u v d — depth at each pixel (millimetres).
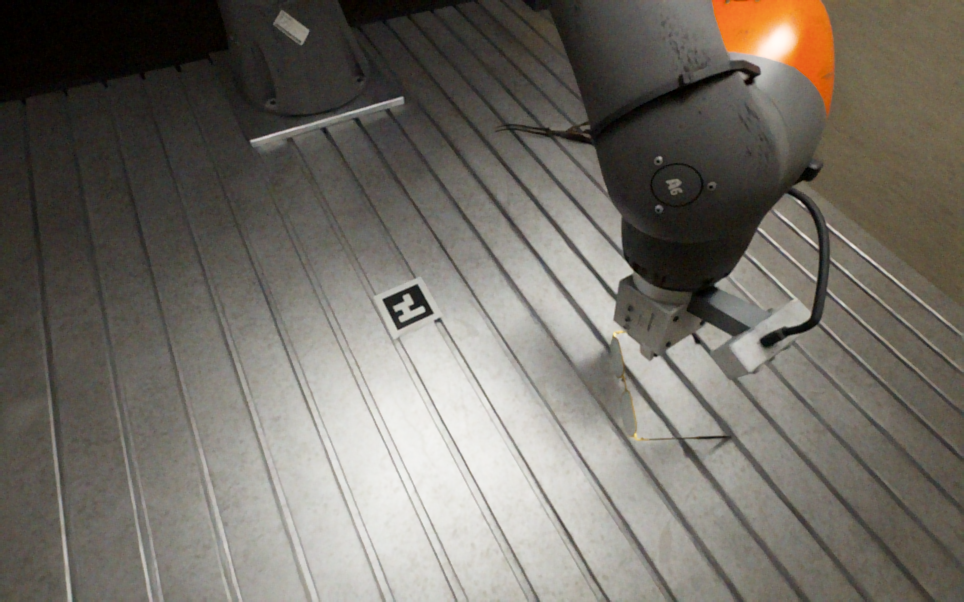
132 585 373
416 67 811
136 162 628
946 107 930
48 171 605
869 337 574
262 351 493
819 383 532
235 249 563
